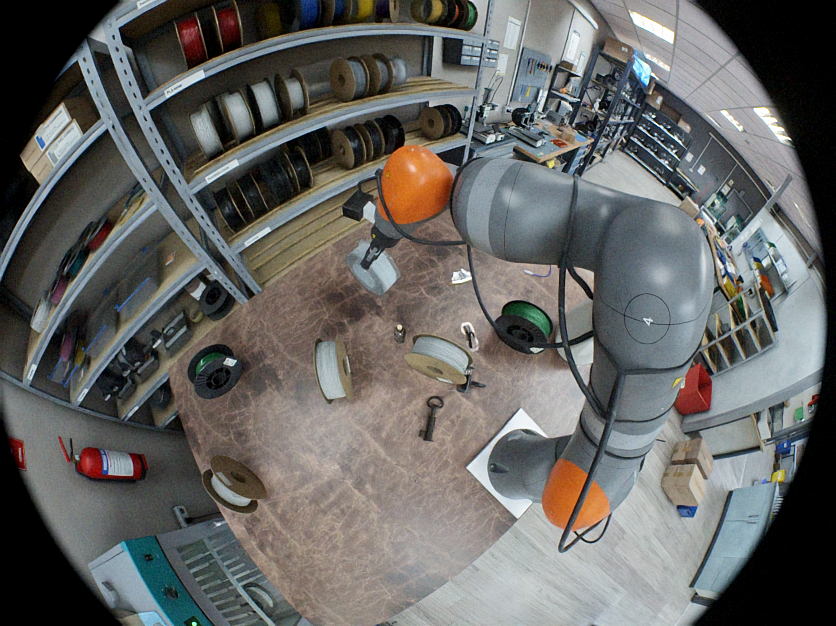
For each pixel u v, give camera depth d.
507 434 0.680
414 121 1.351
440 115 1.033
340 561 0.491
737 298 0.969
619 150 4.795
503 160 0.248
